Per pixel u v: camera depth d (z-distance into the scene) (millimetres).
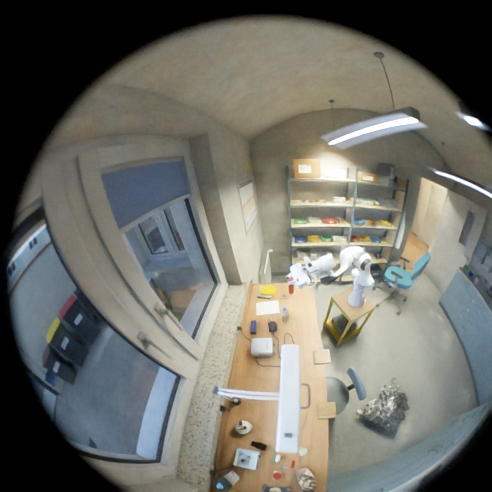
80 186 149
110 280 309
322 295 2480
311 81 484
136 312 408
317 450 471
